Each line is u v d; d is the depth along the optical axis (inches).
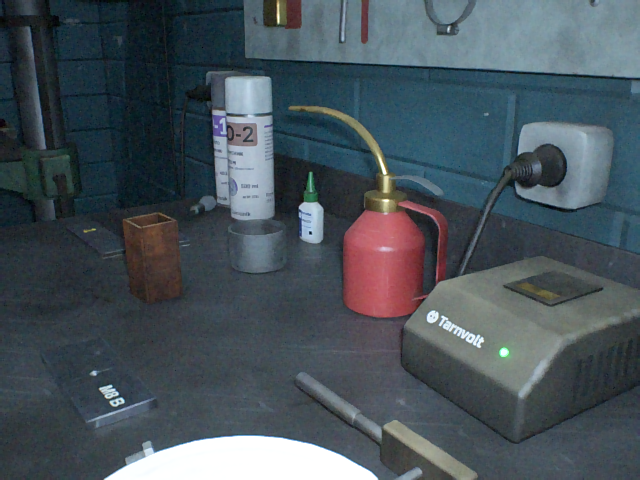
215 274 26.85
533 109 23.79
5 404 17.16
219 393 17.76
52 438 15.69
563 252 23.35
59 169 47.23
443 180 28.52
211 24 45.47
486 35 23.34
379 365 19.29
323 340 20.92
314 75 35.78
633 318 16.44
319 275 26.71
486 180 26.53
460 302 17.67
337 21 30.80
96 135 71.56
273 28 35.92
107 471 14.48
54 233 32.66
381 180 22.07
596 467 14.55
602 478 14.17
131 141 66.67
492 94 25.30
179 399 17.46
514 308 16.72
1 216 67.97
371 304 22.37
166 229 23.43
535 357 15.13
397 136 30.65
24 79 46.19
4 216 68.14
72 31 67.11
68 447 15.34
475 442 15.54
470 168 27.03
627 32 18.82
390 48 27.93
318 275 26.72
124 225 23.78
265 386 18.13
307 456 11.78
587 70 20.18
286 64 38.01
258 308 23.43
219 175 37.25
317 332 21.49
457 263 28.10
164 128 57.51
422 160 29.47
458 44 24.57
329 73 34.53
